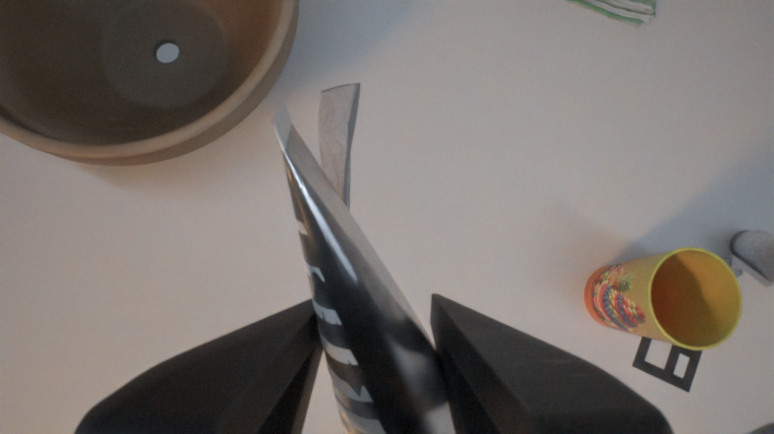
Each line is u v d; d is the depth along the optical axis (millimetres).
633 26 570
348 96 163
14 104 396
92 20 486
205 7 510
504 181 525
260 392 84
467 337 105
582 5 560
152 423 68
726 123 563
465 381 119
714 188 549
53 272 466
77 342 459
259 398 84
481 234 514
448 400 124
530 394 78
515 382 82
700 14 581
